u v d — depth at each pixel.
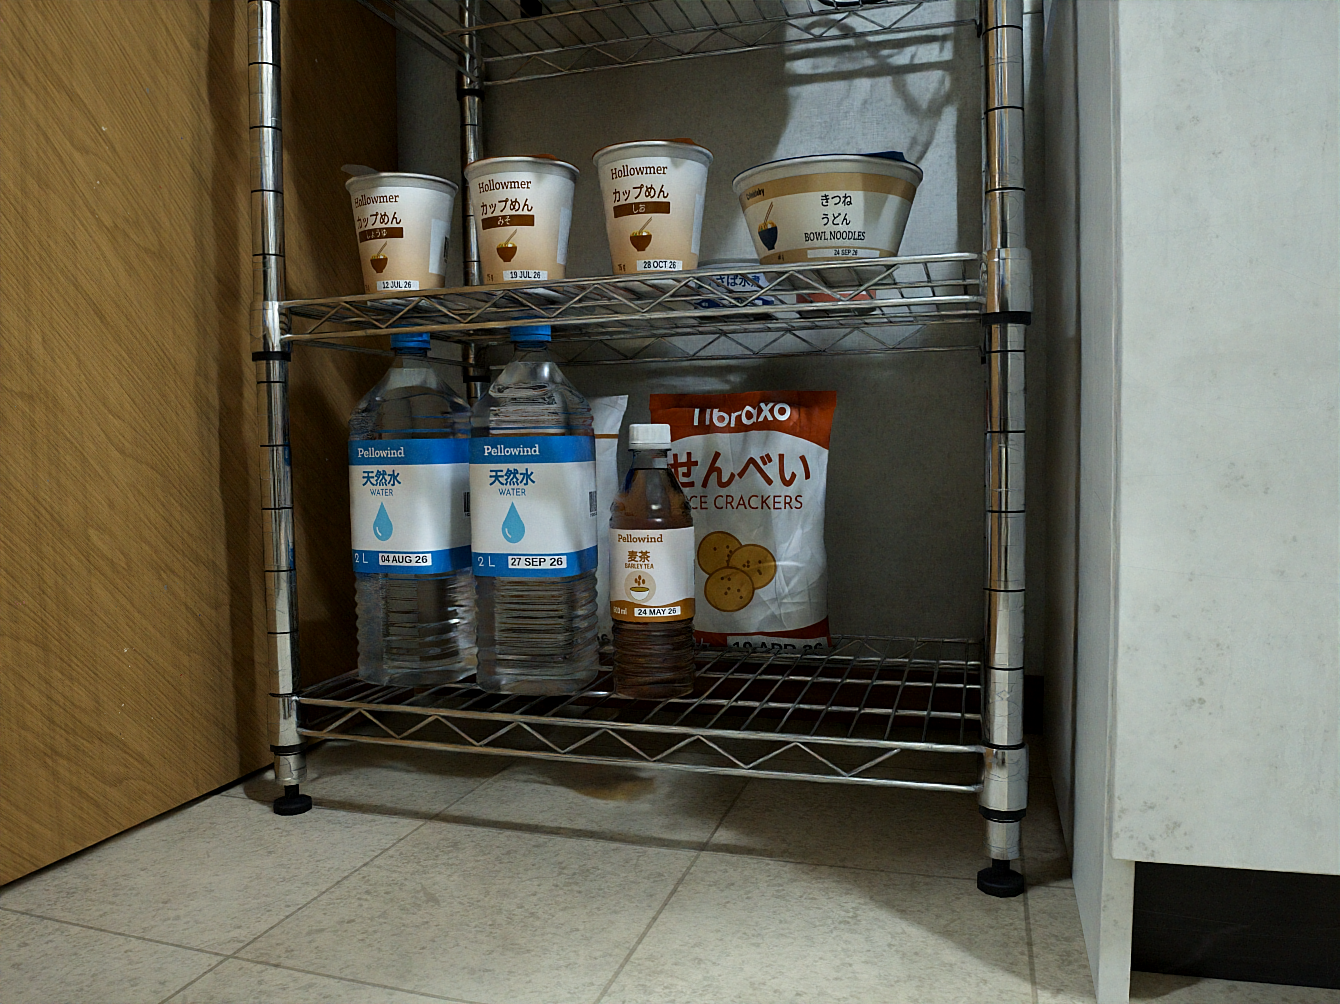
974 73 0.981
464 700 1.180
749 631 0.963
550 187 0.775
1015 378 0.624
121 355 0.755
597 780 0.892
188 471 0.823
